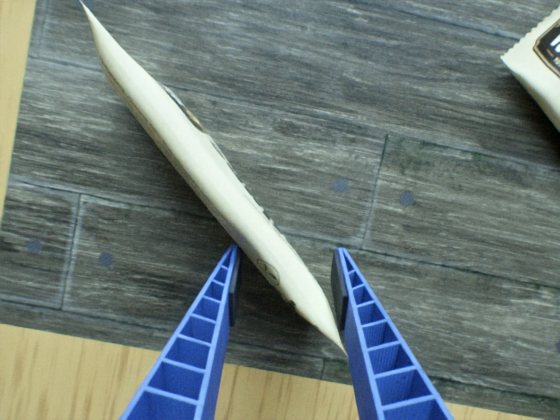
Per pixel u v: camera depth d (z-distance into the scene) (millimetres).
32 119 198
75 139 200
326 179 207
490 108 208
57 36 195
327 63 203
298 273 152
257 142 204
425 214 211
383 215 210
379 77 204
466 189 211
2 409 208
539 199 214
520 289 217
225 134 203
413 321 215
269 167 205
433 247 213
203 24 198
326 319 152
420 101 206
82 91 198
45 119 198
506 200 213
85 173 201
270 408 215
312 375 215
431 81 206
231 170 165
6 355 206
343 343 215
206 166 144
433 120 208
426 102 207
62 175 201
